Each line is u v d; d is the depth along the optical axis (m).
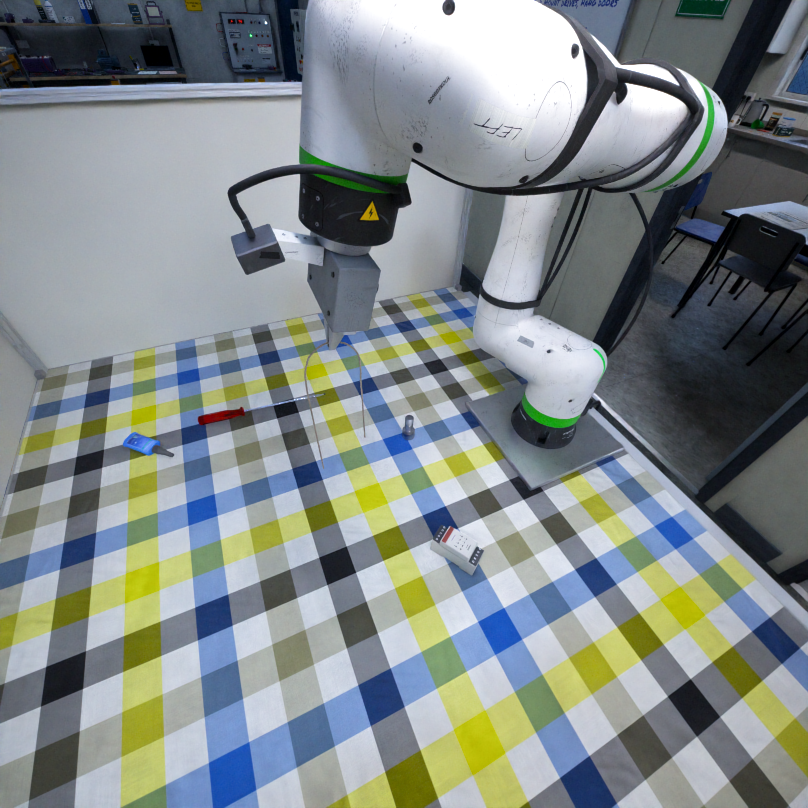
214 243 0.991
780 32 3.559
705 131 0.419
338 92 0.287
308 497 0.794
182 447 0.866
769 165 3.697
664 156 0.393
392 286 1.314
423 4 0.225
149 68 5.033
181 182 0.875
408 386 1.039
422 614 0.650
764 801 0.503
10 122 0.701
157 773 0.499
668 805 0.499
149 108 0.770
